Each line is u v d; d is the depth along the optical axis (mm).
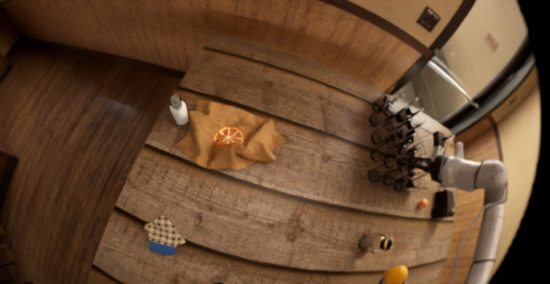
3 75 1711
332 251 431
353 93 713
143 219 471
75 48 1835
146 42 1409
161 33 1271
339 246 437
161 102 1600
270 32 993
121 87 1664
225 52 778
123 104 1578
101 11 1194
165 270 402
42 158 1275
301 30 905
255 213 496
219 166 546
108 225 449
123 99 1602
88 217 1105
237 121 628
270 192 526
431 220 425
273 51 795
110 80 1701
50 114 1494
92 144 1388
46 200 1102
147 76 1730
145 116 1532
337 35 836
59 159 1294
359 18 695
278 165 565
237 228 475
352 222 472
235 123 623
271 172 555
